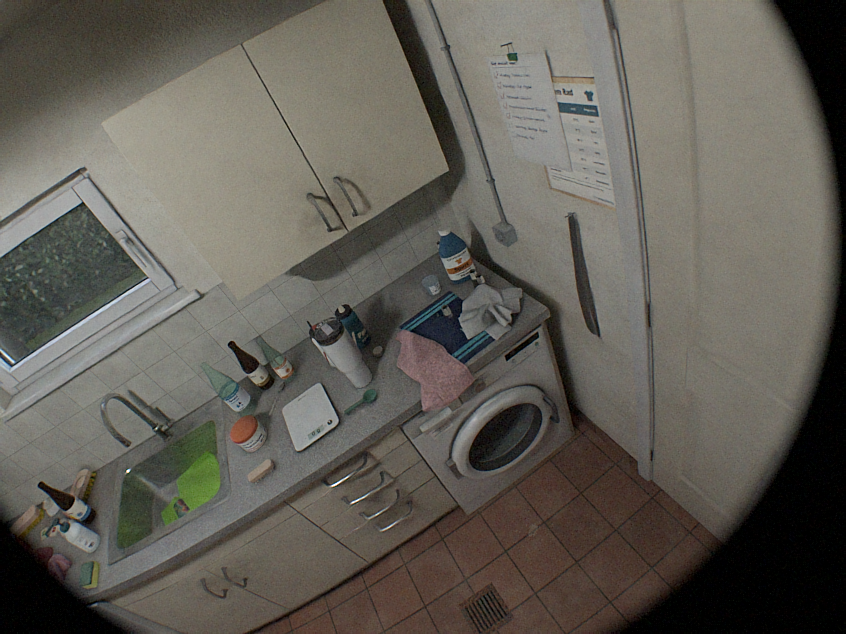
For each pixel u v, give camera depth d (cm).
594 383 151.0
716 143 59.8
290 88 107.0
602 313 119.4
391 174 126.7
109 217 136.0
